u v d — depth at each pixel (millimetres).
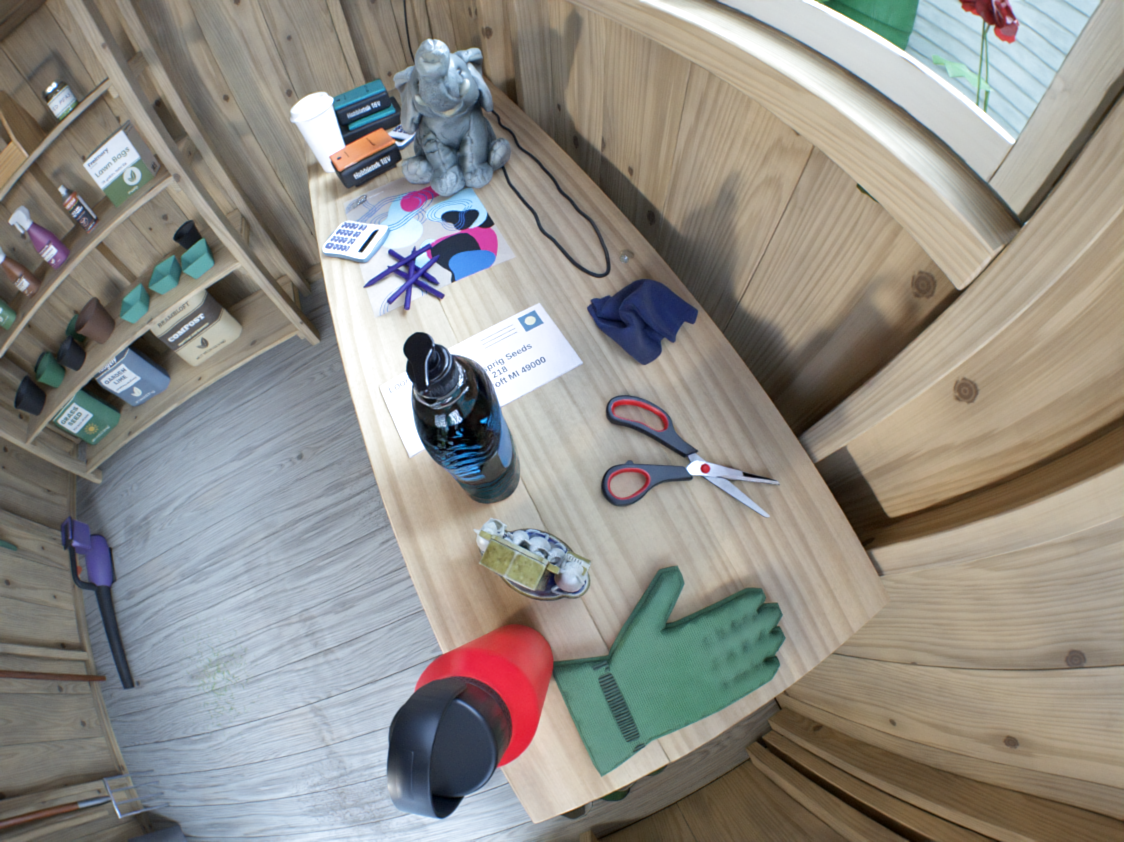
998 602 284
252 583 1187
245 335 1441
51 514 1095
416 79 454
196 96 804
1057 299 165
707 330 510
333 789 927
